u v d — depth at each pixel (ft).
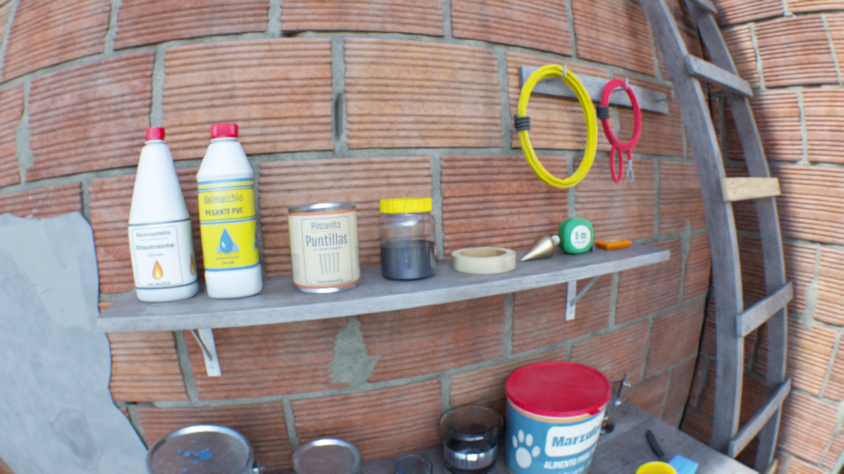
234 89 2.002
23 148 1.550
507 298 2.681
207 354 2.002
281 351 2.219
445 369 2.563
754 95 2.698
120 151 1.819
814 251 2.191
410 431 2.544
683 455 1.959
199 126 1.959
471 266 2.050
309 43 2.103
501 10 2.434
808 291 2.240
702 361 3.549
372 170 2.295
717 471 1.660
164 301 1.617
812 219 2.208
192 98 1.926
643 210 3.015
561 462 1.960
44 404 1.678
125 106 1.793
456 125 2.421
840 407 1.510
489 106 2.475
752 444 2.610
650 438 2.242
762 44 2.424
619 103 2.754
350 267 1.846
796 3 1.793
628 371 3.192
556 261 2.221
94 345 1.825
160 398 2.005
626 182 2.916
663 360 3.364
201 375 2.081
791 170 2.415
